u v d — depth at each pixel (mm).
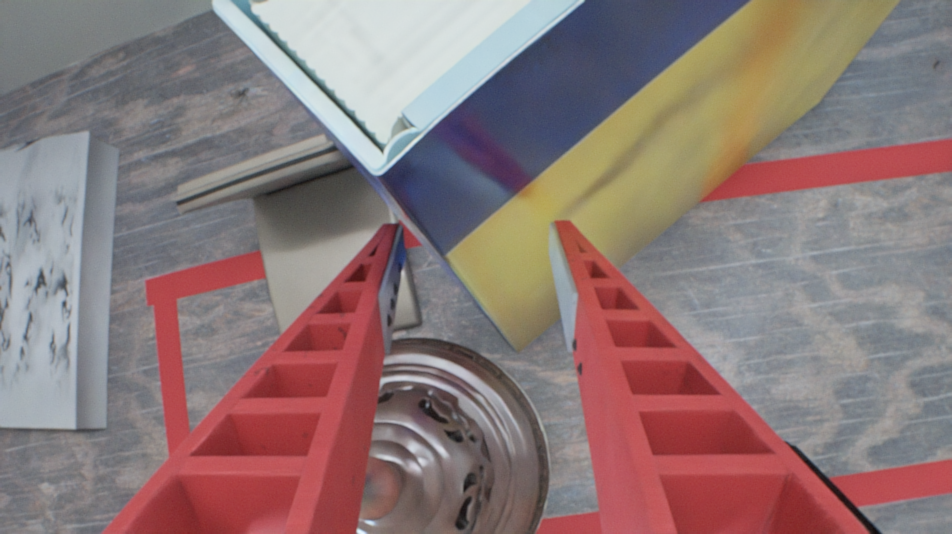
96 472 369
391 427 217
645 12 85
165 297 354
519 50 73
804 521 72
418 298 322
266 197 320
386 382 244
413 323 315
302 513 73
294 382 103
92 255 348
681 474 75
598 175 141
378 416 219
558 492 310
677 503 79
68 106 368
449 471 215
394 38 79
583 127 109
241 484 81
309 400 92
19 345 347
